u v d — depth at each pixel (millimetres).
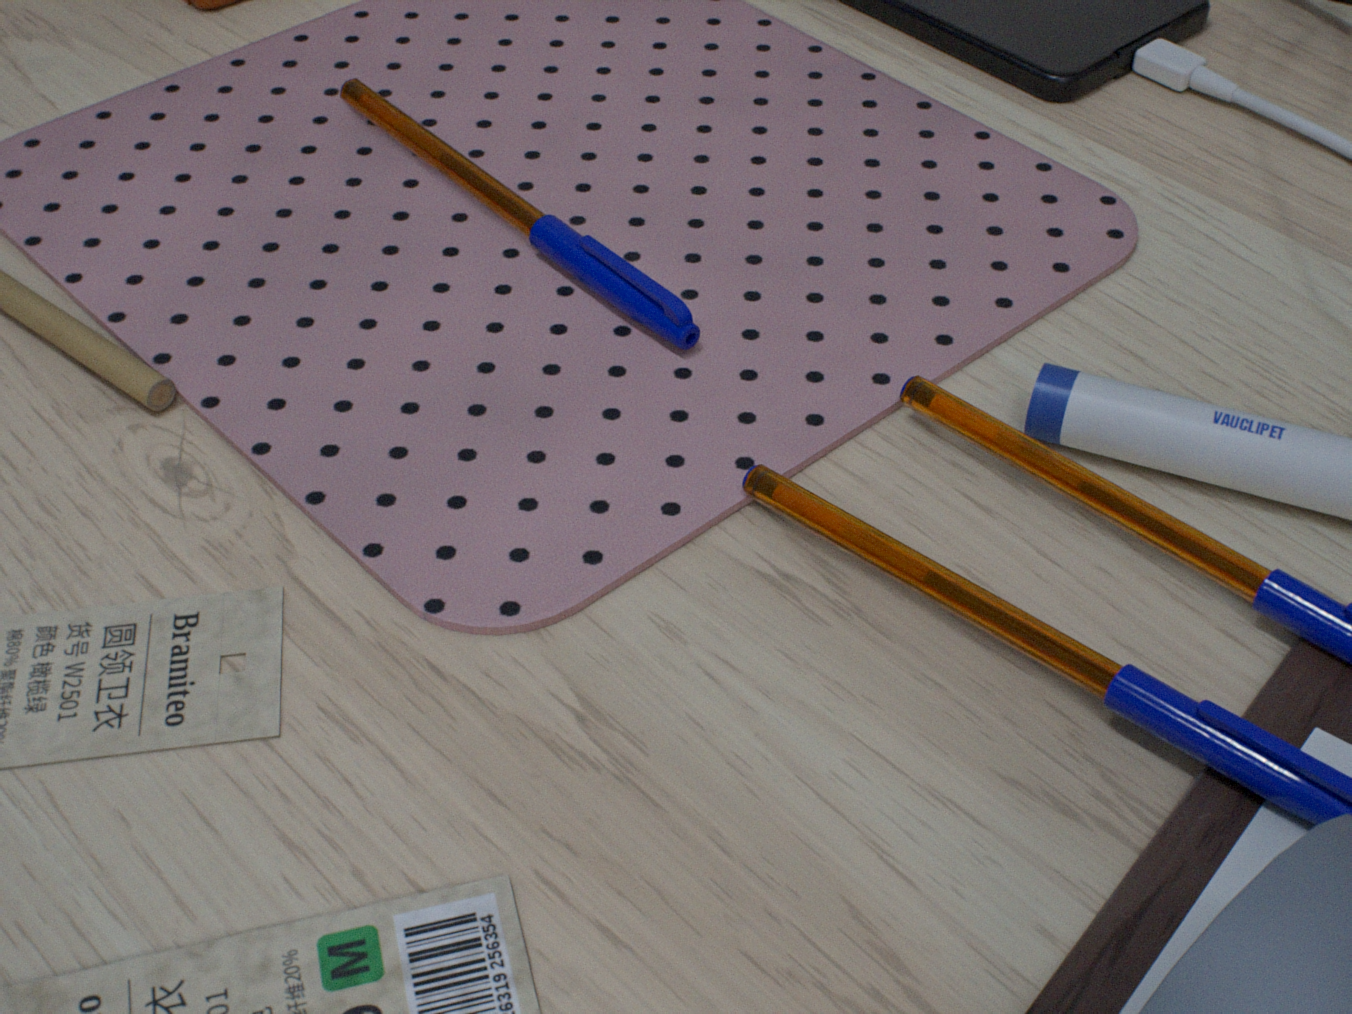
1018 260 442
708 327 422
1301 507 379
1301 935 218
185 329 422
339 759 330
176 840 317
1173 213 461
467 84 506
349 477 384
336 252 445
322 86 505
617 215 457
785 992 294
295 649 350
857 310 427
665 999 293
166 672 345
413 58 517
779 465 386
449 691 342
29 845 316
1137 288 437
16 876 311
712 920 304
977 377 412
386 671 346
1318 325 426
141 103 499
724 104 497
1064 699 340
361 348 417
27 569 367
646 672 346
